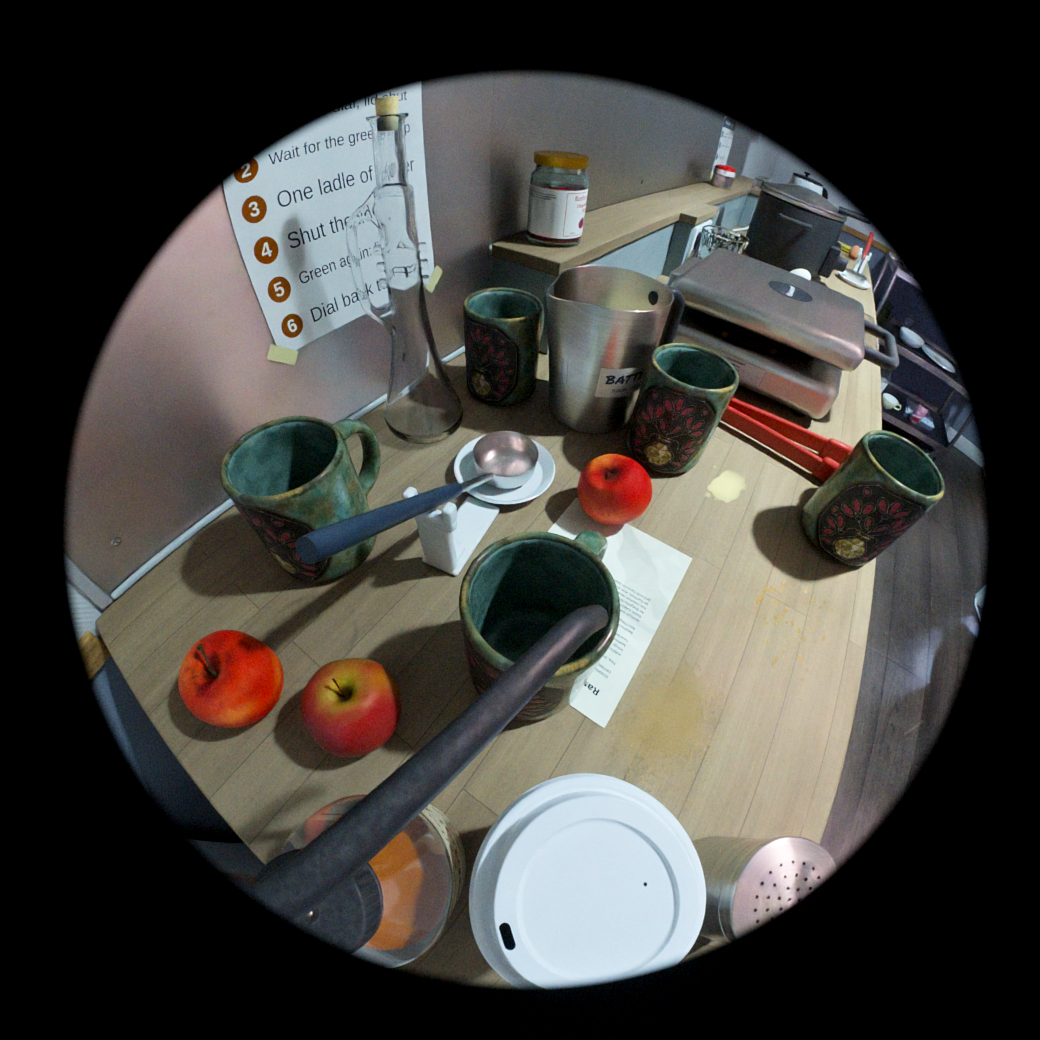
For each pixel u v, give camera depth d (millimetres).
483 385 465
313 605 319
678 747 272
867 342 684
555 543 240
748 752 270
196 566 332
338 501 279
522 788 252
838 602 351
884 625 1337
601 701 288
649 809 155
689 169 895
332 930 87
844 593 357
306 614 314
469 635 200
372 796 75
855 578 368
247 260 276
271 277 300
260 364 334
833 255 827
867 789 996
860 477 320
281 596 322
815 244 812
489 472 414
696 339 525
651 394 379
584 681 232
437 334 506
